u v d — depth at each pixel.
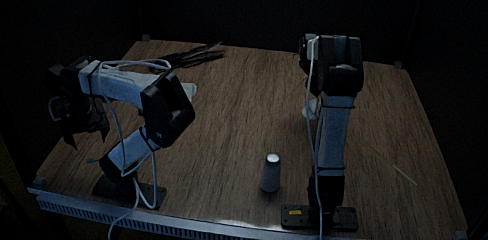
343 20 1.550
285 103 1.356
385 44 1.586
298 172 1.082
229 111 1.304
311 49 0.912
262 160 1.117
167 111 0.708
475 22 0.999
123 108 1.292
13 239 1.748
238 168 1.086
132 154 0.840
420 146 1.193
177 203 0.972
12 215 1.870
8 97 0.863
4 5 0.795
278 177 0.994
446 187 1.044
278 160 0.964
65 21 1.087
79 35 1.188
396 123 1.290
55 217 1.071
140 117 1.255
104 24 1.361
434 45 1.311
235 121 1.261
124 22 1.544
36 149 1.014
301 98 1.387
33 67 0.957
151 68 1.516
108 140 1.154
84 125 0.907
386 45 1.588
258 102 1.354
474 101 0.981
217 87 1.421
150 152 0.777
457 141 1.063
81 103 0.835
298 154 1.144
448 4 1.198
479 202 0.886
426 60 1.383
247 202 0.986
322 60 0.787
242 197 0.999
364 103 1.380
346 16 1.537
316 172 0.835
